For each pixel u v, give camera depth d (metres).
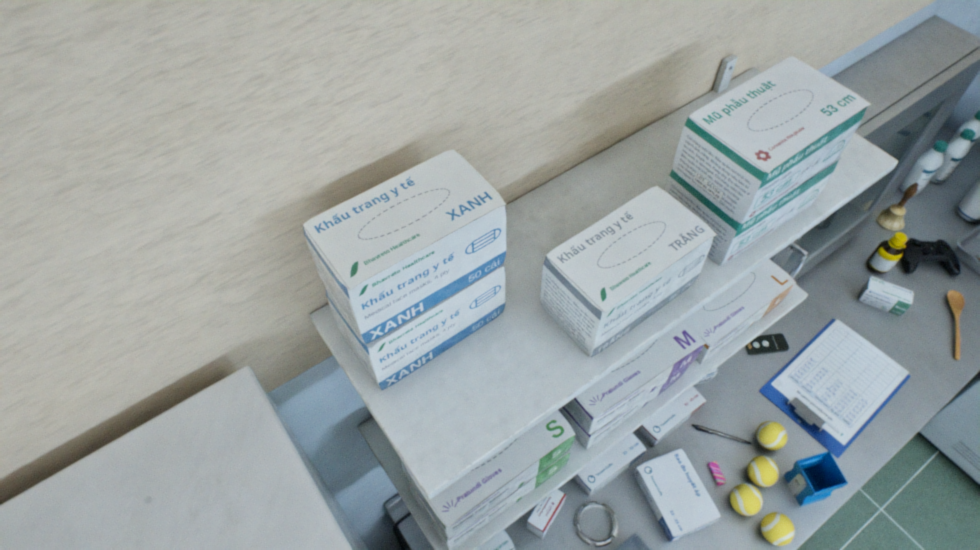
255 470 0.680
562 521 1.457
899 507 2.315
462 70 0.709
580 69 0.831
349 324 0.698
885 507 2.316
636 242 0.755
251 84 0.567
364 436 1.107
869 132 1.256
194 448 0.696
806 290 1.810
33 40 0.443
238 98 0.569
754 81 0.808
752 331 1.211
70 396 0.682
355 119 0.665
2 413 0.642
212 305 0.720
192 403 0.727
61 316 0.609
